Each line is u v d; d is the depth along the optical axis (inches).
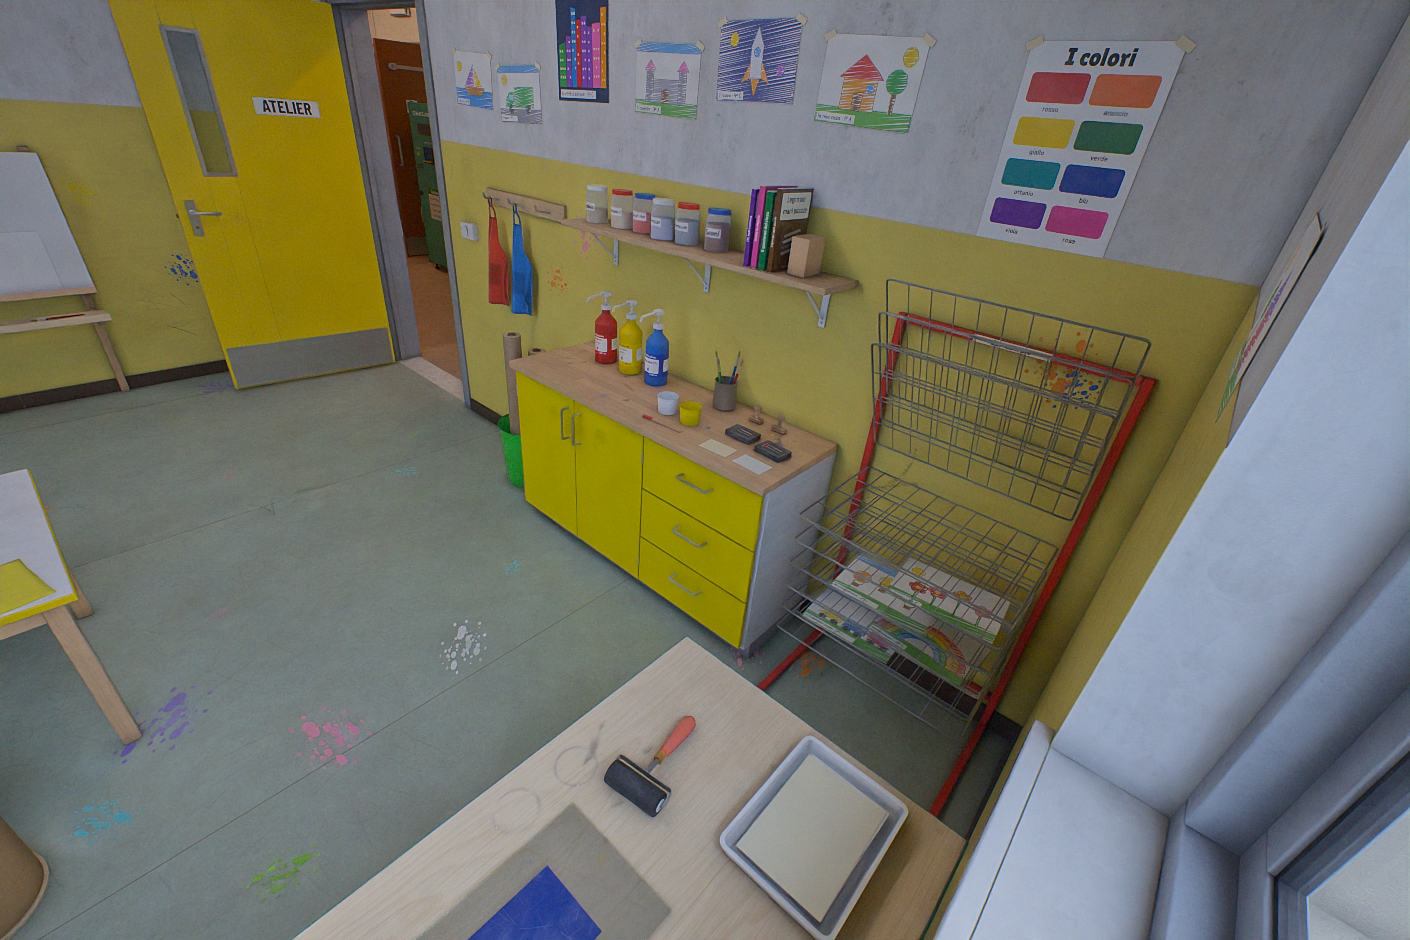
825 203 71.64
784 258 72.24
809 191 70.79
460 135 115.06
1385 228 16.20
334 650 82.29
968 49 57.26
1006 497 68.97
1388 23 41.05
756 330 84.37
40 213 119.97
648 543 89.70
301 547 99.82
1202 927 20.34
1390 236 16.19
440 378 163.80
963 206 61.99
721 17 72.52
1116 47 50.34
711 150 79.57
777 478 71.94
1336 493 18.58
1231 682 22.14
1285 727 20.16
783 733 43.55
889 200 66.66
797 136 71.18
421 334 192.18
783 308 80.26
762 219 69.83
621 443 85.93
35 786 63.69
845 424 79.88
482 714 75.71
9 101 113.91
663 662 48.26
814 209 72.76
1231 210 49.10
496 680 80.32
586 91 90.39
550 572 99.77
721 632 85.15
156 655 79.12
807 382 81.64
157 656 79.00
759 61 71.12
